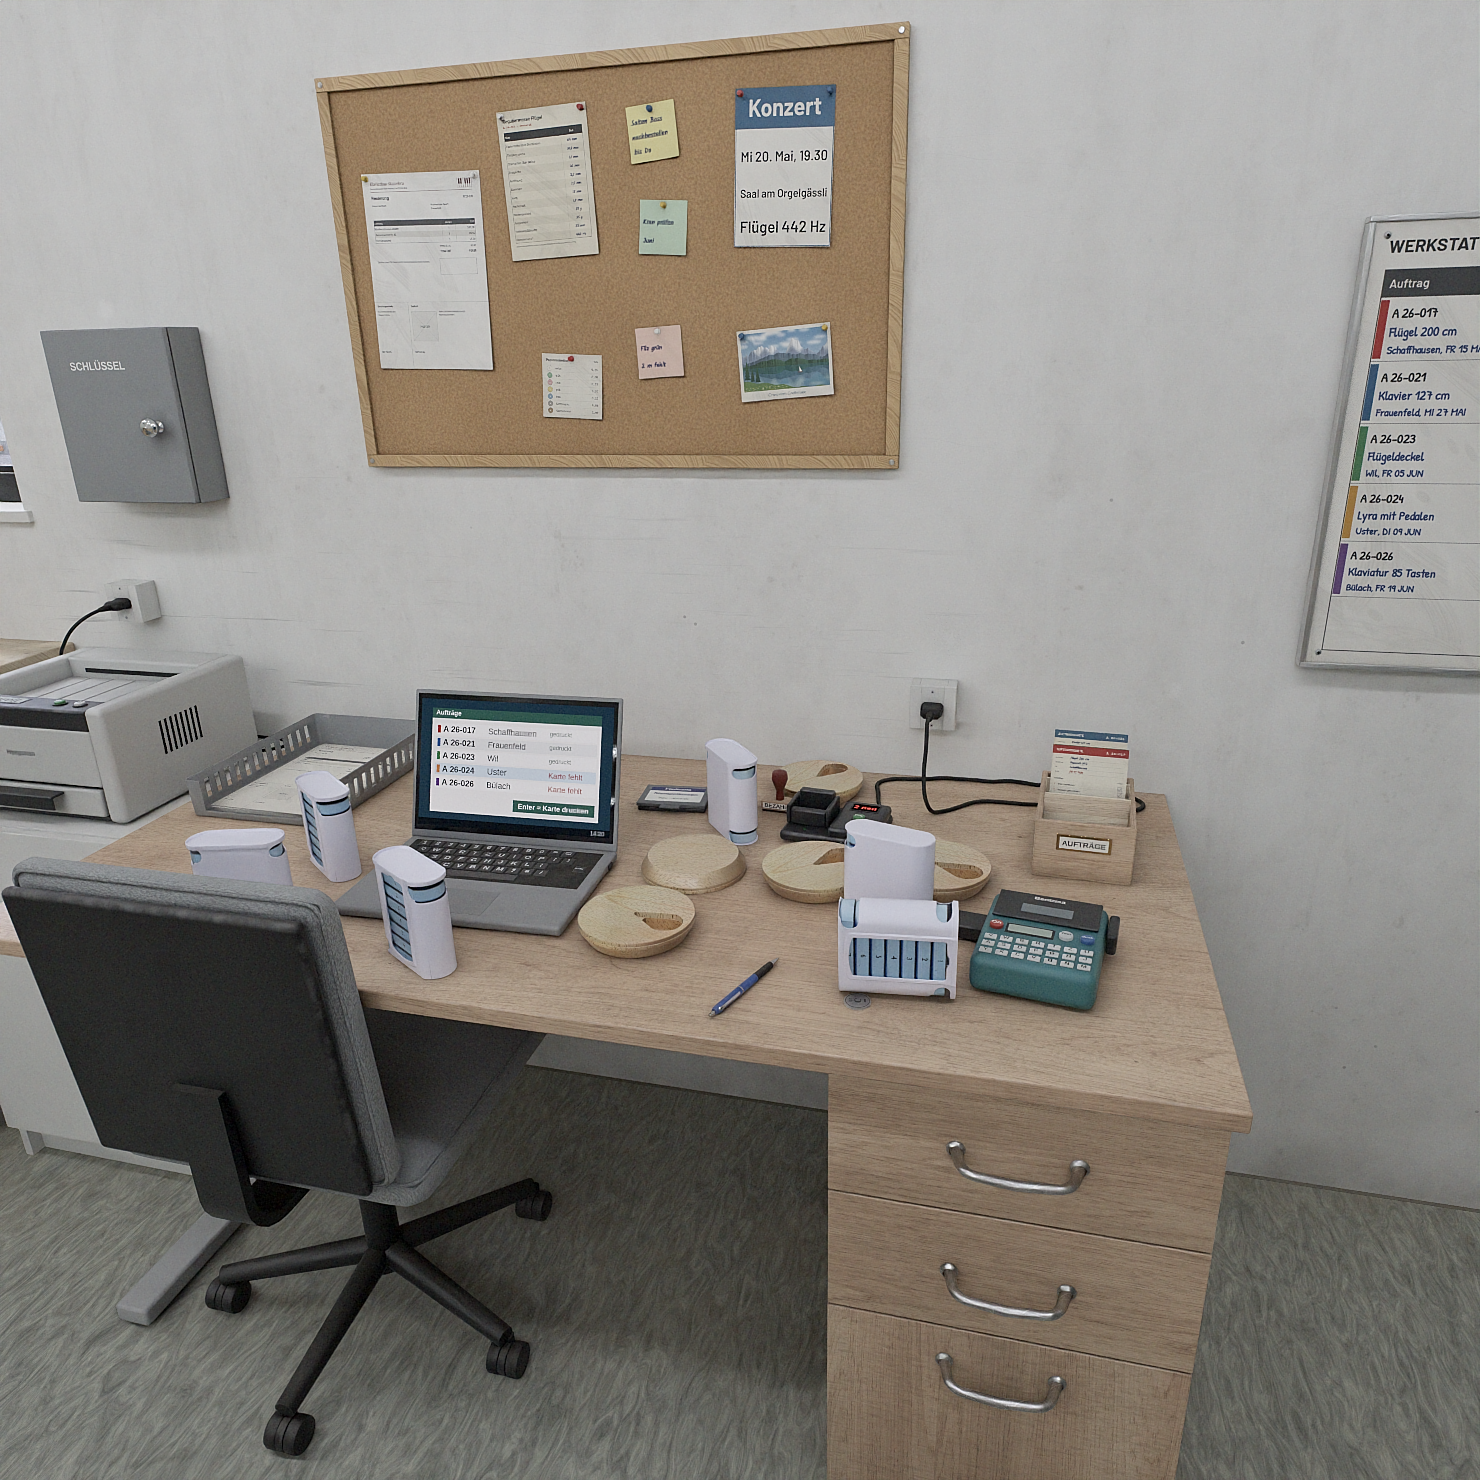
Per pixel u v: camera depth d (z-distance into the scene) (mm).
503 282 1727
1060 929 1255
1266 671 1647
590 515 1838
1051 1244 1157
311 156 1748
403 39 1650
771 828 1655
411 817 1725
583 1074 2261
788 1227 1856
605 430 1768
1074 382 1577
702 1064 2179
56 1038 1902
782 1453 1477
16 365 2025
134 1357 1642
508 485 1857
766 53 1522
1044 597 1693
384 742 2015
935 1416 1285
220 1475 1465
